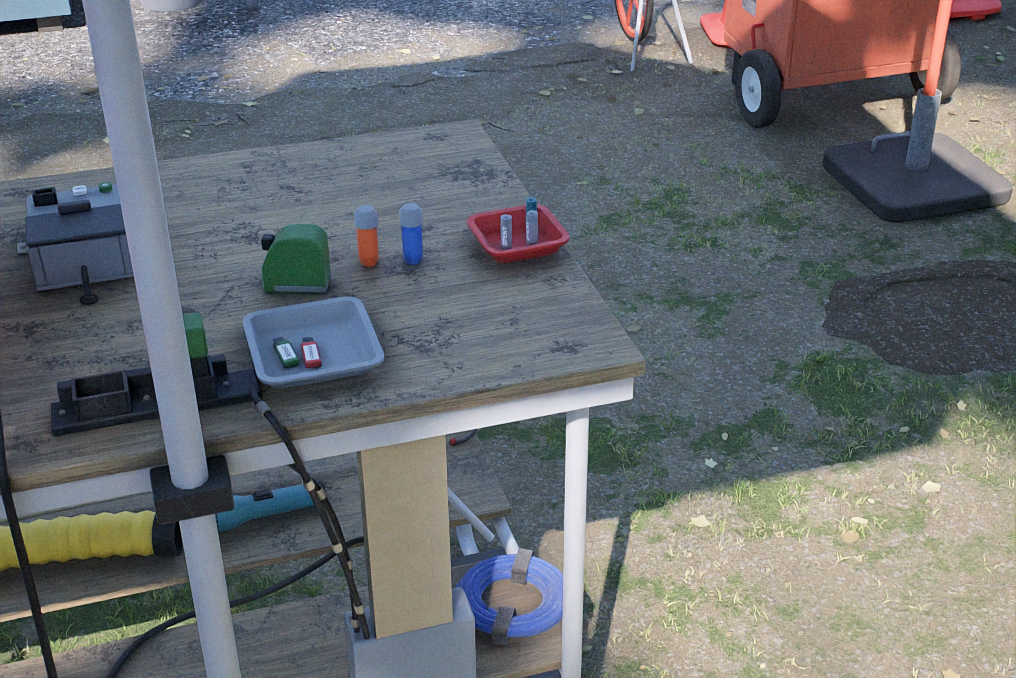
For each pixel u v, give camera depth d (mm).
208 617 1519
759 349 3012
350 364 1519
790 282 3249
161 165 1990
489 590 2012
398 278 1717
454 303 1666
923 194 3512
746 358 2983
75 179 1954
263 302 1672
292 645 1924
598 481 2637
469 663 1795
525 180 3708
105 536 2039
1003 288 3215
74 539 2034
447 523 1654
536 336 1604
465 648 1778
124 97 1180
